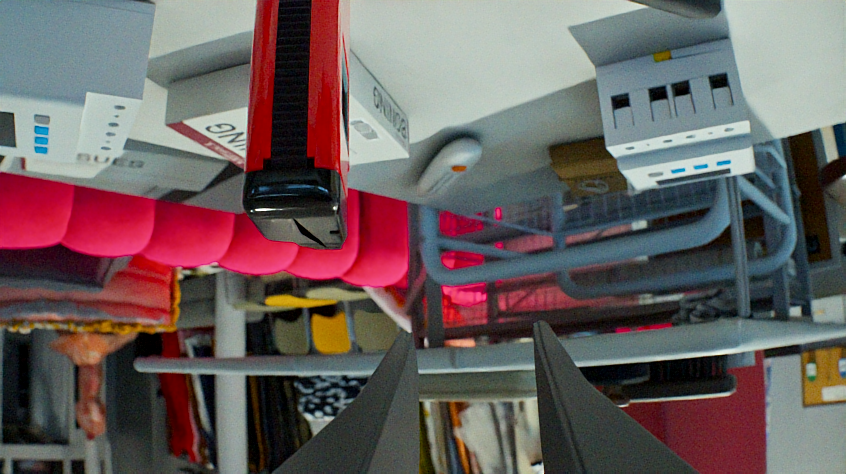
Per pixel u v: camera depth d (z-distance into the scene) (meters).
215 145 0.333
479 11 0.257
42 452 7.463
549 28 0.270
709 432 0.795
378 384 0.114
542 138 0.408
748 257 1.018
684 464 0.078
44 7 0.209
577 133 0.399
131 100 0.225
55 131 0.231
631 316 1.110
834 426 3.095
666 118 0.283
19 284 1.391
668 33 0.270
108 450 8.153
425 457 4.876
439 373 0.602
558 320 1.212
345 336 4.413
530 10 0.255
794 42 0.267
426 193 0.475
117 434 11.035
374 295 2.300
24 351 10.091
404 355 0.126
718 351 0.384
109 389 11.193
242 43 0.275
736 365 0.537
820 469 3.101
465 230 2.273
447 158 0.402
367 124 0.314
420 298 1.151
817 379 3.223
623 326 1.400
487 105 0.355
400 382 0.117
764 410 0.871
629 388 0.539
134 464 10.288
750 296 0.941
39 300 1.633
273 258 1.696
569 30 0.271
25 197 1.206
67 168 0.652
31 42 0.204
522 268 0.631
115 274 1.742
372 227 1.946
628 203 1.136
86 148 0.270
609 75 0.301
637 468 0.080
